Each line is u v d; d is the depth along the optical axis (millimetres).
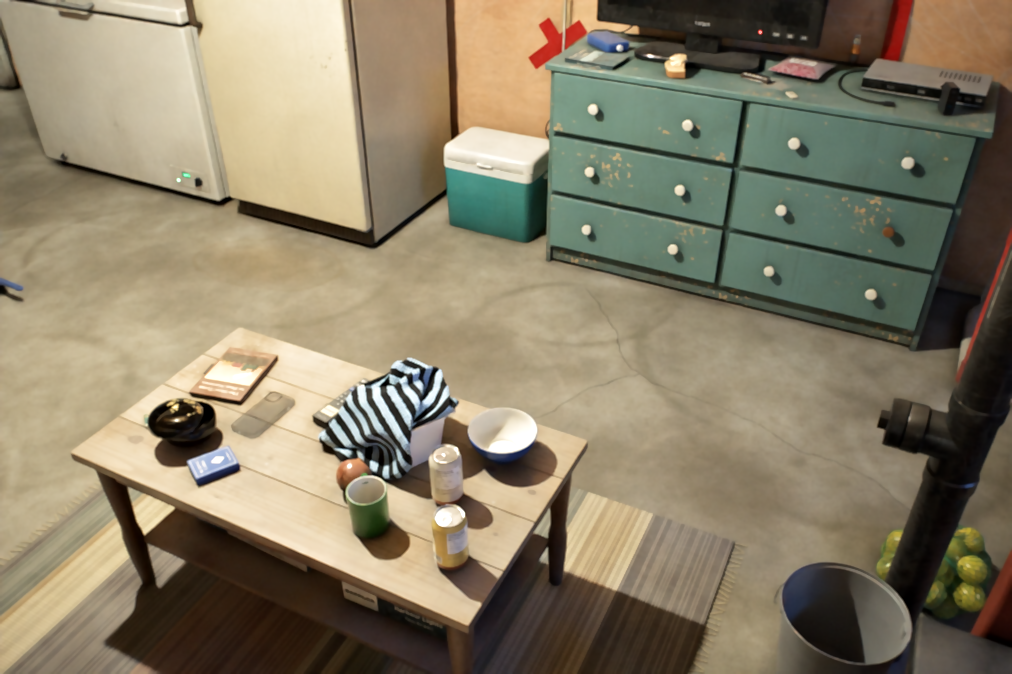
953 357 2949
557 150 3189
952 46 2875
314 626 2058
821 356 2956
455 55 3763
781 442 2597
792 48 3116
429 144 3743
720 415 2701
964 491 1651
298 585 1963
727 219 3041
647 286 3334
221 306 3225
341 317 3162
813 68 2874
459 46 3730
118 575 2185
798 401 2757
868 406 2736
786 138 2782
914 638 1523
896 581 1843
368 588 1615
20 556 2236
